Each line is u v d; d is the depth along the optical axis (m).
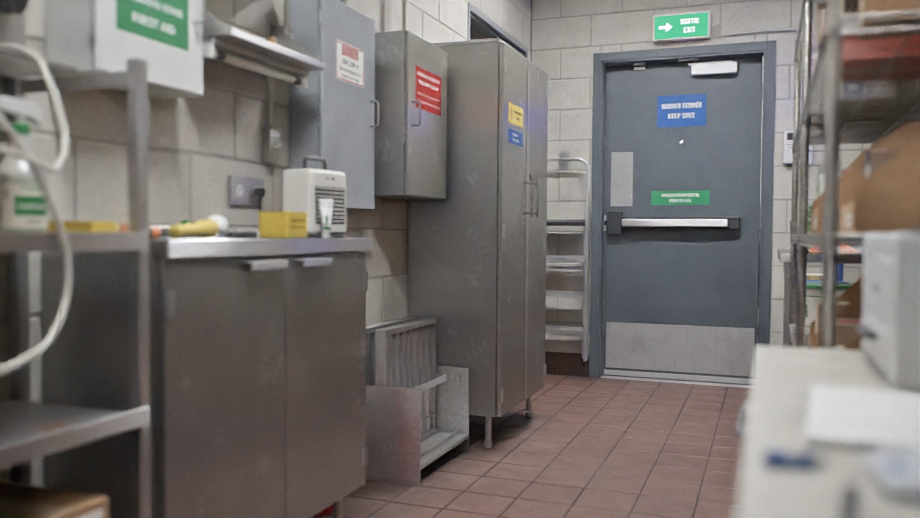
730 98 5.013
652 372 5.232
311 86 2.652
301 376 2.162
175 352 1.698
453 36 4.065
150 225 2.100
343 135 2.776
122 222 2.005
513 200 3.573
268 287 2.011
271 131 2.541
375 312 3.314
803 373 1.150
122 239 1.503
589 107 5.254
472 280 3.482
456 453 3.443
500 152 3.421
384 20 3.177
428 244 3.549
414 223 3.570
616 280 5.299
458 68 3.473
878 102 2.319
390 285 3.439
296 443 2.145
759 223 4.978
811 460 0.672
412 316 3.588
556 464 3.290
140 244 1.546
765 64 4.862
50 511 1.429
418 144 3.149
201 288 1.772
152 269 1.669
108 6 1.756
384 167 3.093
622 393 4.765
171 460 1.693
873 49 1.755
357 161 2.874
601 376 5.307
